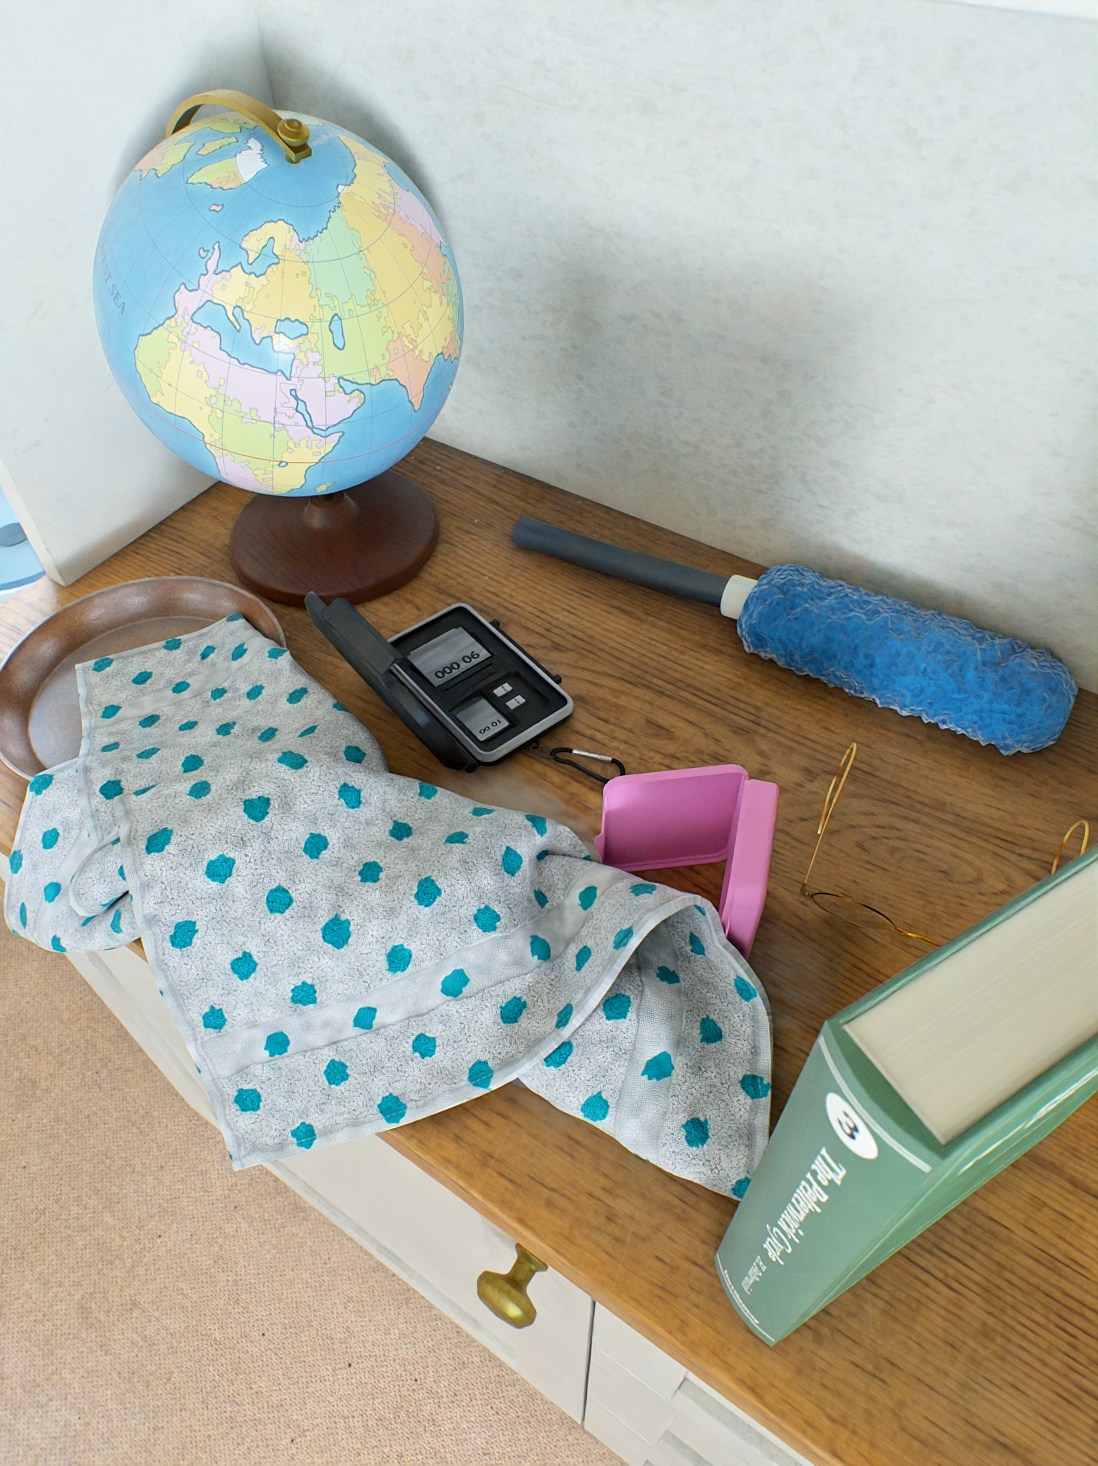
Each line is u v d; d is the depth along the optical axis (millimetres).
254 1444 1018
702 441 646
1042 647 600
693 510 689
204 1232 1150
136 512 715
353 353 511
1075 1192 419
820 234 517
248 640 606
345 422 534
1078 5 186
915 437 560
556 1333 646
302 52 629
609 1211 419
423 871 458
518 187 602
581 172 572
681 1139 416
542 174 587
